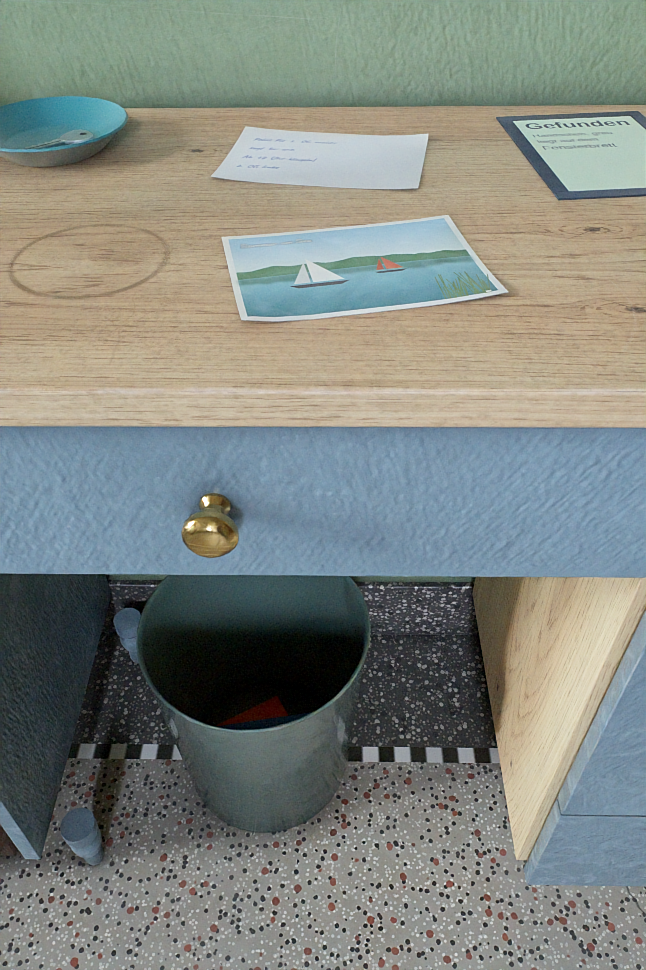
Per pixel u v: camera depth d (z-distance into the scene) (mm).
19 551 465
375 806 1002
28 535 454
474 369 373
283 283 435
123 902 921
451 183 536
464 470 412
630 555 457
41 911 915
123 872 946
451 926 898
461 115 638
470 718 1092
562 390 361
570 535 446
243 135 606
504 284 432
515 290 427
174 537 453
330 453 405
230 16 624
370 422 375
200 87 661
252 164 564
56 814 999
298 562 467
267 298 423
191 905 917
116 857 959
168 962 874
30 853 850
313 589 964
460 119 631
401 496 426
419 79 654
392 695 1120
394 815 993
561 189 523
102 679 1145
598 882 825
